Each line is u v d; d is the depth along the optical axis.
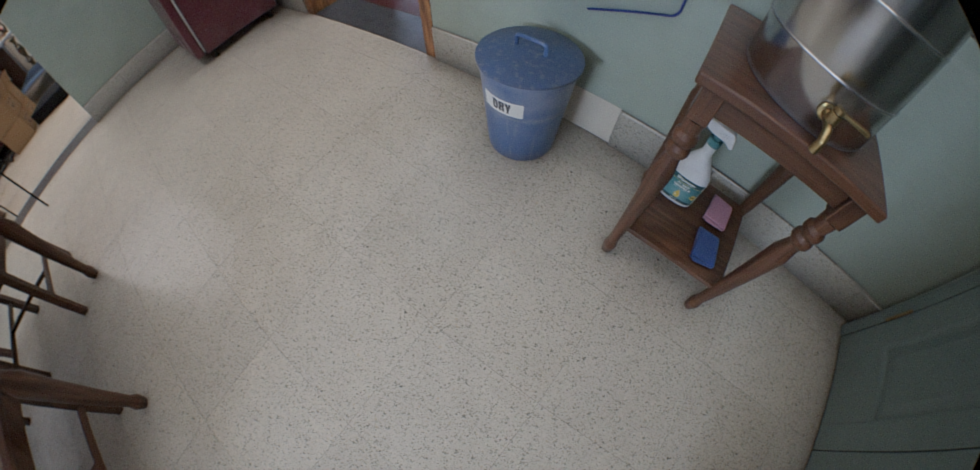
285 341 0.820
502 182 1.011
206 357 0.793
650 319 0.835
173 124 1.216
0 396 0.287
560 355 0.806
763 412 0.711
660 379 0.771
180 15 1.098
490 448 0.719
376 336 0.829
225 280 0.891
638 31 0.706
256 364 0.792
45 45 0.783
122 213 1.016
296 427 0.730
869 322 0.665
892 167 0.441
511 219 0.959
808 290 0.847
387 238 0.940
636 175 1.022
